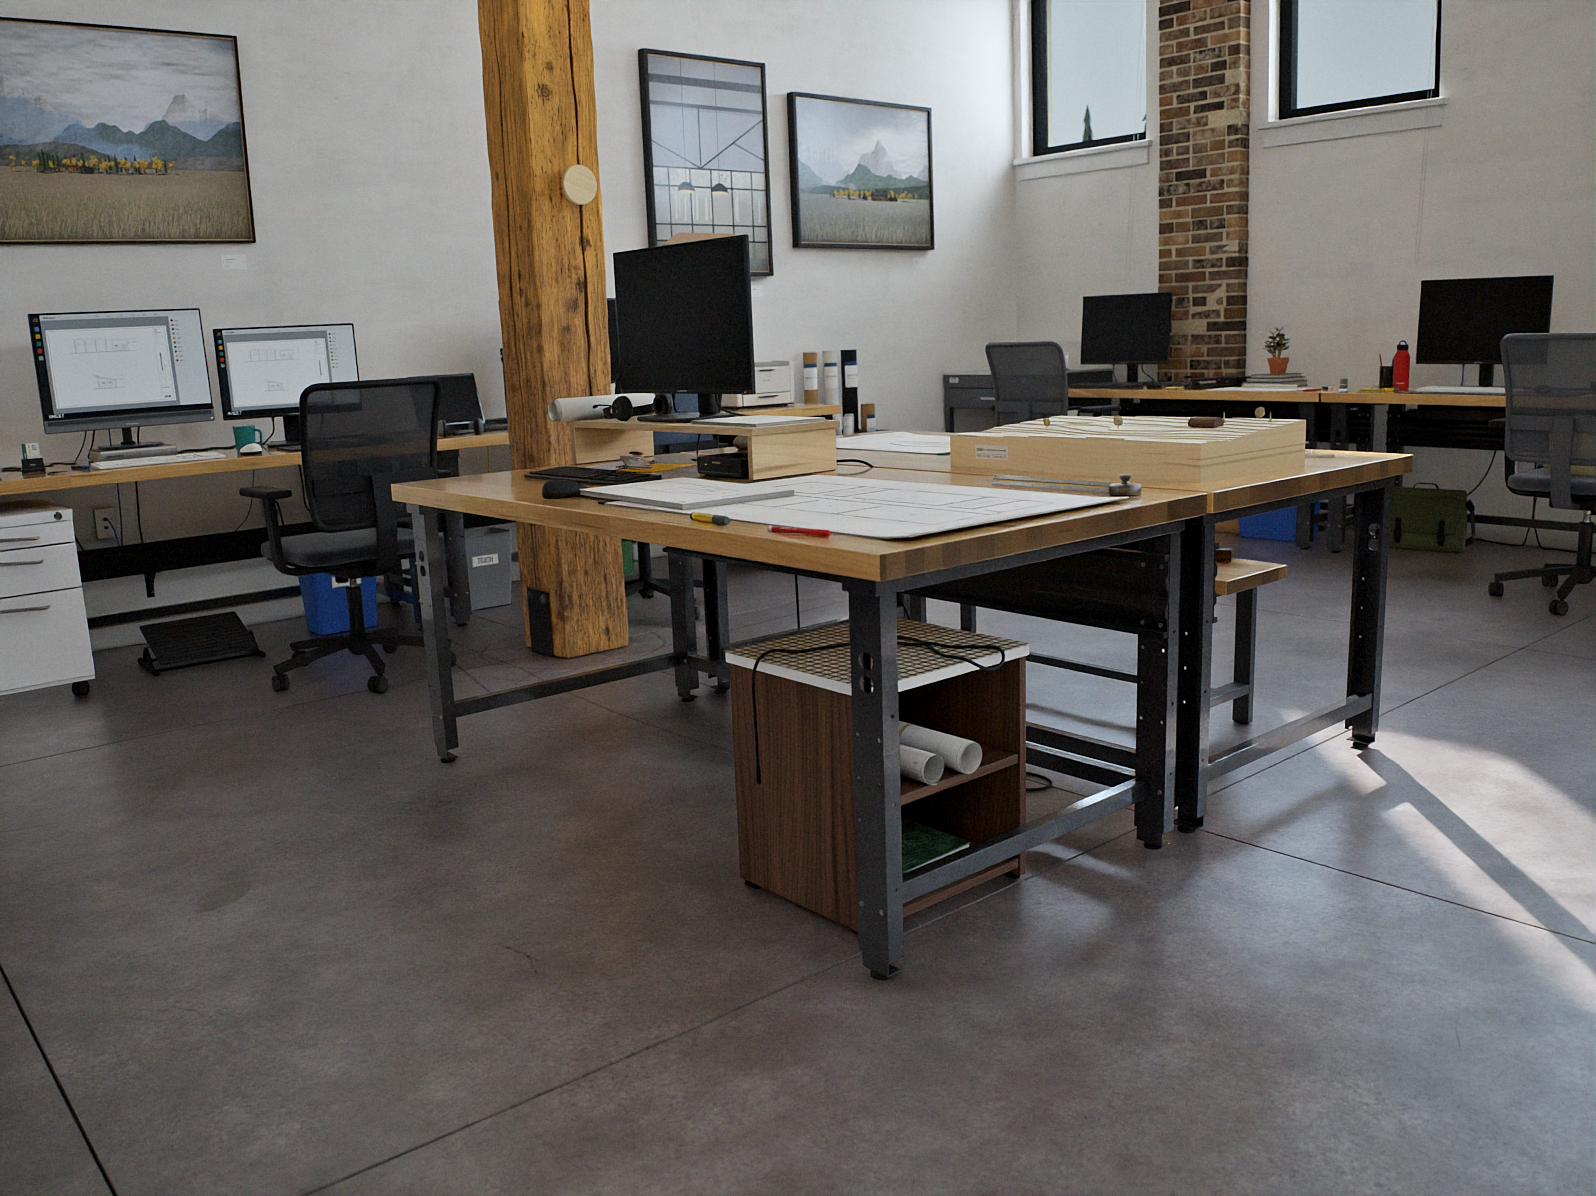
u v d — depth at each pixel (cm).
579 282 443.5
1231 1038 199.1
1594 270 568.4
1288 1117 178.0
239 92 506.8
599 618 466.6
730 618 517.3
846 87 712.0
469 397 562.2
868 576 203.1
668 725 376.6
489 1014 215.8
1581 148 563.6
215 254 512.2
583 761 346.9
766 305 696.2
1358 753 327.5
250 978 230.5
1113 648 445.4
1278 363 660.4
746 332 321.6
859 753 217.0
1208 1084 187.2
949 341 790.5
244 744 372.7
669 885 265.5
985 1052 198.8
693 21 642.5
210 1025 214.2
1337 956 223.2
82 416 455.4
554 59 425.6
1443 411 601.0
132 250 492.0
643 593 533.0
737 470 314.2
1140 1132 176.6
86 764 358.5
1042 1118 181.1
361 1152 178.4
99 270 485.3
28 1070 200.7
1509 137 586.2
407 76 552.9
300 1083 196.2
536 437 450.1
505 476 344.9
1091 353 746.3
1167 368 737.7
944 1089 189.4
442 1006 218.9
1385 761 320.6
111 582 503.3
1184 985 216.2
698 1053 201.8
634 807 311.1
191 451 500.7
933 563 208.5
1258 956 224.8
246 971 233.2
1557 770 308.1
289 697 422.9
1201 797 278.4
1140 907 246.4
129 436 474.7
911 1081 191.8
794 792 246.4
